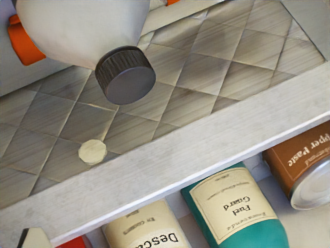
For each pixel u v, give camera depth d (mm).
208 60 850
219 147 612
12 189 786
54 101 845
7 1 750
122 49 538
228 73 836
